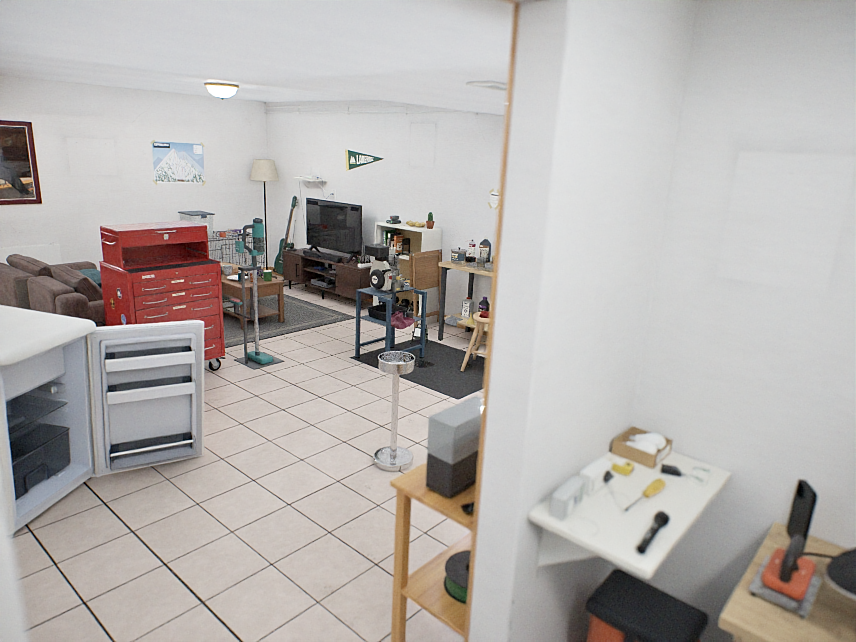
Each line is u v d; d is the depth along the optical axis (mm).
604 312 1573
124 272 3998
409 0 1307
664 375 1824
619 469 1690
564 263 1352
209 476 3239
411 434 3822
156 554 2619
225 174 7452
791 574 1335
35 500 2826
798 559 1425
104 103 6270
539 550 1588
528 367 1363
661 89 1534
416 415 4096
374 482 3258
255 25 1681
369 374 4786
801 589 1327
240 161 7565
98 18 1690
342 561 2631
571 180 1294
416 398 4373
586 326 1510
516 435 1421
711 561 1830
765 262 1586
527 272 1319
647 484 1646
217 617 2292
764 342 1622
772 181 1542
